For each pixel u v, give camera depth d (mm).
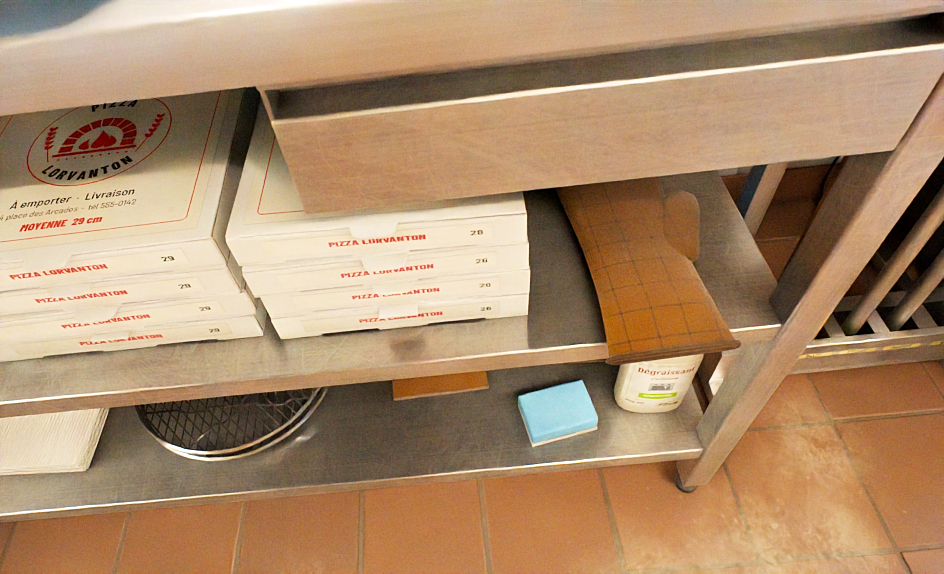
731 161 416
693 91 369
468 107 369
